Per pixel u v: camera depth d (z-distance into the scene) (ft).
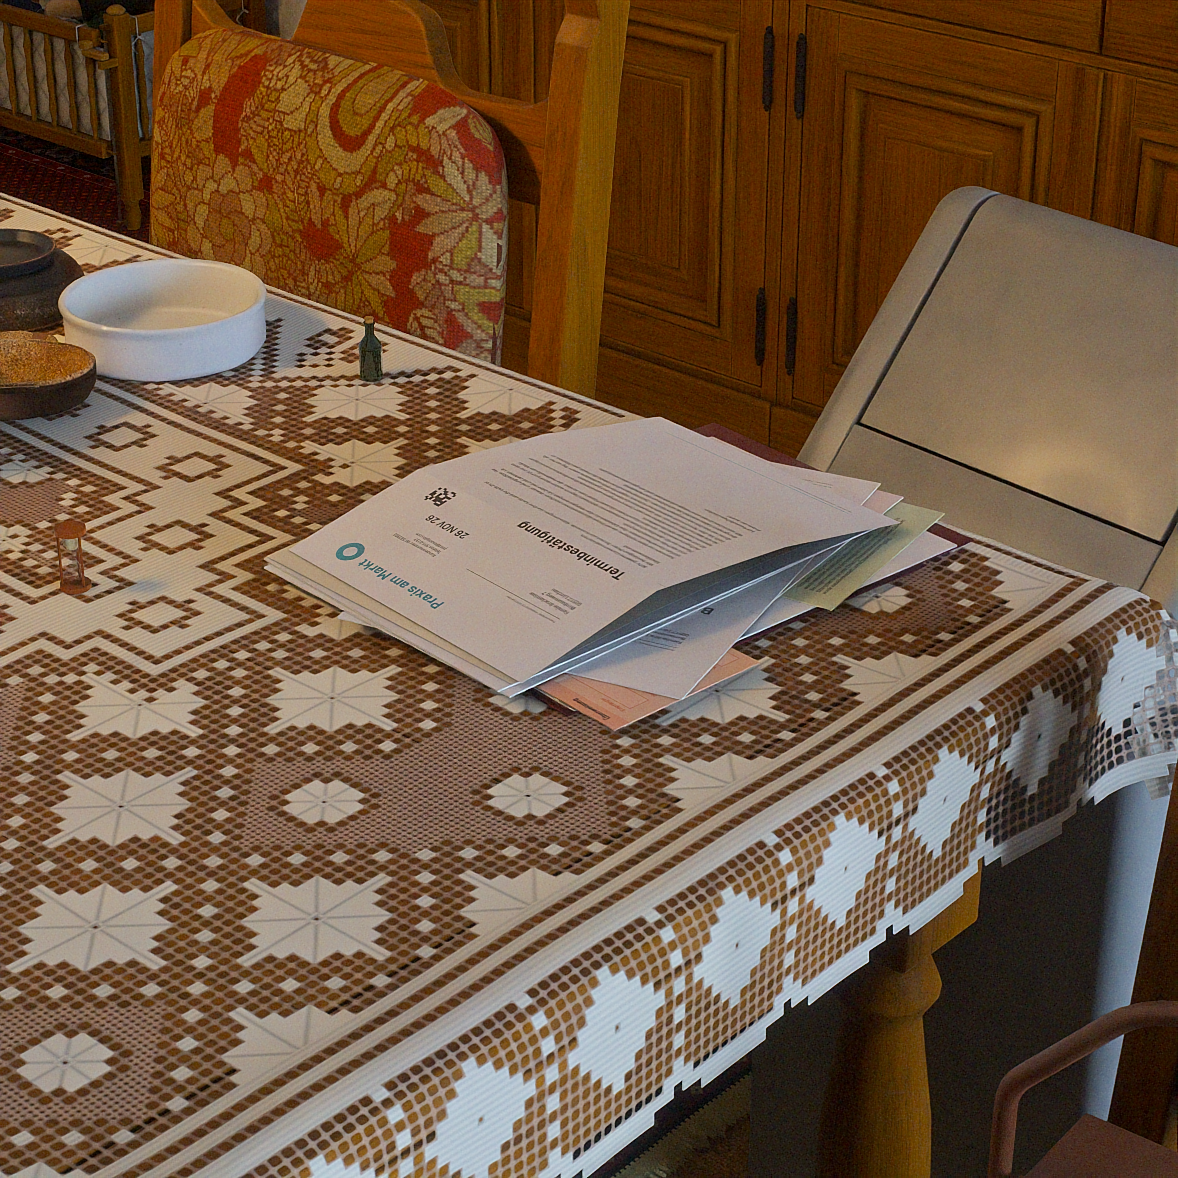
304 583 4.811
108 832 4.110
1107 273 5.681
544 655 4.506
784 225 10.880
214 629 4.723
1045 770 4.613
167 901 3.941
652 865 4.002
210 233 6.680
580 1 5.950
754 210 10.964
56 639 4.695
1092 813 5.510
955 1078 6.116
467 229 6.128
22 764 4.303
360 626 4.733
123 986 3.746
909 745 4.323
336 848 4.073
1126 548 5.403
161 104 6.733
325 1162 3.411
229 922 3.891
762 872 4.032
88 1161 3.400
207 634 4.706
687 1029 4.059
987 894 5.835
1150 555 5.364
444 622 4.636
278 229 6.502
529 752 4.335
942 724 4.417
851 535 4.978
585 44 5.954
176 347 5.725
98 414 5.609
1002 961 5.866
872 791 4.227
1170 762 4.794
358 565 4.829
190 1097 3.530
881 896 4.400
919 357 5.891
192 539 5.057
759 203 10.932
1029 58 9.776
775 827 4.096
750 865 4.029
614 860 4.027
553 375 6.244
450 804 4.190
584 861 4.033
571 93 6.004
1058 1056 3.624
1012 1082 3.697
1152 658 4.774
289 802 4.196
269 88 6.440
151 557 4.987
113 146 13.873
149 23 13.756
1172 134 9.449
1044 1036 5.838
